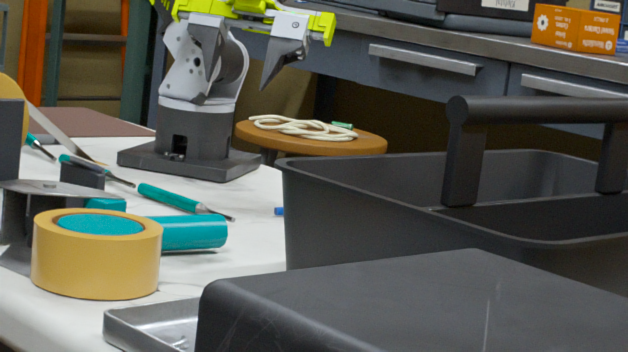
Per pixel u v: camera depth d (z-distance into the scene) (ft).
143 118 14.069
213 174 4.802
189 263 3.581
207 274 3.505
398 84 9.344
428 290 1.444
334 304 1.342
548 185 4.163
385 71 9.437
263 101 14.188
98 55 15.234
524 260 2.771
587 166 4.068
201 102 4.833
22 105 3.625
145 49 11.979
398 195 3.726
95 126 5.746
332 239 3.215
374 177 3.647
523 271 1.589
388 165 3.682
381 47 9.303
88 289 3.116
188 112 4.877
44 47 14.688
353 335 1.242
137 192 4.473
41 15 13.446
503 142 11.675
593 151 10.931
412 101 12.505
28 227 3.534
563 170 4.136
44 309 3.014
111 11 15.217
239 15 4.640
